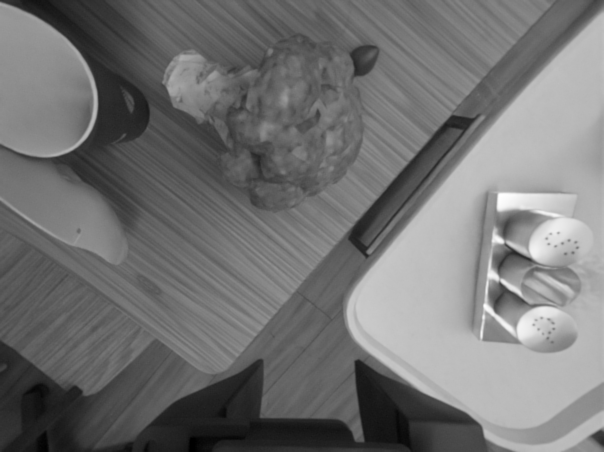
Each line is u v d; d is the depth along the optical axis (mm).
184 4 335
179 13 337
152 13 339
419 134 340
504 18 316
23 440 684
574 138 334
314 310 1190
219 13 334
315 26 329
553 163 339
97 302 739
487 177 346
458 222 357
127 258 392
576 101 328
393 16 322
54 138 302
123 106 296
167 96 353
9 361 1321
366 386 150
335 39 330
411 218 348
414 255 367
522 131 335
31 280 740
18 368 1325
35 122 299
